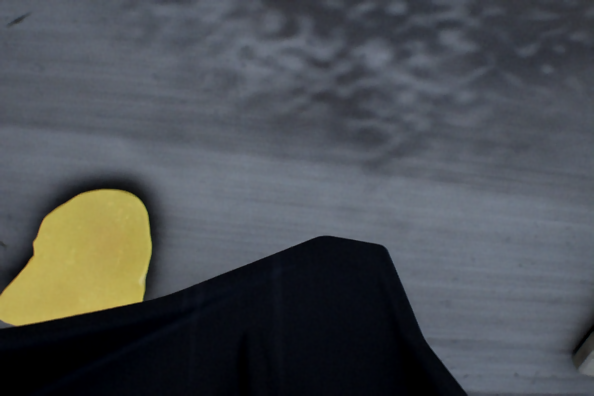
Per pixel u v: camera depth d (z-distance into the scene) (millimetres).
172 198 214
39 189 212
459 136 204
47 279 223
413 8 183
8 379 65
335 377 85
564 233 222
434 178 211
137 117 200
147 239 213
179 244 223
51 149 205
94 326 74
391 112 200
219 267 228
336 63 192
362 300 101
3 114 198
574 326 244
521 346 249
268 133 203
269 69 193
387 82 195
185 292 90
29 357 66
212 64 192
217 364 82
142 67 192
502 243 224
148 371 78
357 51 190
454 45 189
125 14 184
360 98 197
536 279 232
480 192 214
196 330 86
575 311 241
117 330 77
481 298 236
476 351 249
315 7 183
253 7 184
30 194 213
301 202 215
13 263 227
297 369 85
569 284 234
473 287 233
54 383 71
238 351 85
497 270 230
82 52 189
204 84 195
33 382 69
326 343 90
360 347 91
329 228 220
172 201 215
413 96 197
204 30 187
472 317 240
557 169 210
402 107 199
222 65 192
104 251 220
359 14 185
